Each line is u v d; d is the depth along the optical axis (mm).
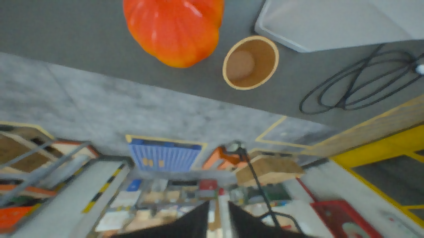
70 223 1019
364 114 291
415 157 1462
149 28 96
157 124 1195
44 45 141
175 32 95
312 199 2362
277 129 1408
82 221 1091
